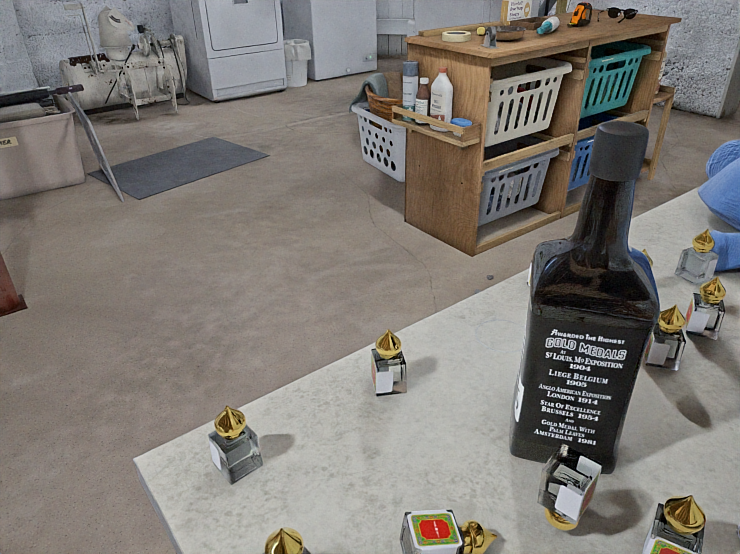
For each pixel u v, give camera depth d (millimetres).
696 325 614
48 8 4711
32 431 1692
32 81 4780
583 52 2455
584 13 2504
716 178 854
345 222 2849
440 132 2325
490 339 623
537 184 2806
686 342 612
